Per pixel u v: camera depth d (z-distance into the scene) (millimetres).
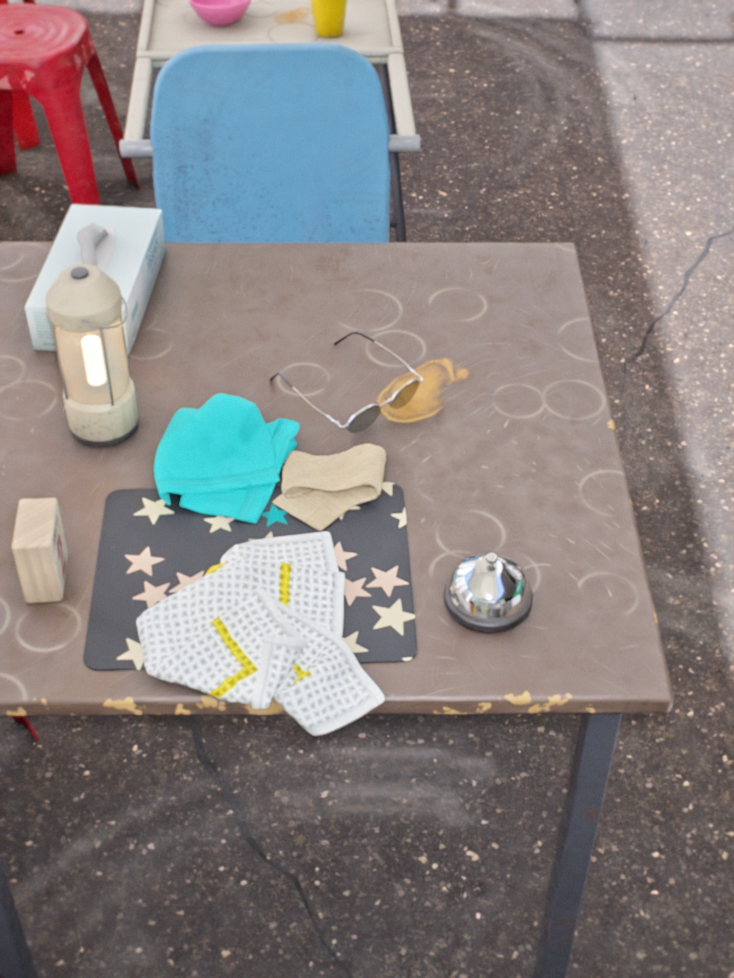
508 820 2006
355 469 1438
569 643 1287
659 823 2005
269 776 2059
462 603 1287
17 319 1652
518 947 1860
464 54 3817
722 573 2373
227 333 1635
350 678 1248
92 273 1375
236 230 2051
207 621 1275
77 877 1932
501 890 1923
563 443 1495
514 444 1493
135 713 1246
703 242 3133
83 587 1333
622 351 2831
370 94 1913
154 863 1949
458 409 1535
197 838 1980
